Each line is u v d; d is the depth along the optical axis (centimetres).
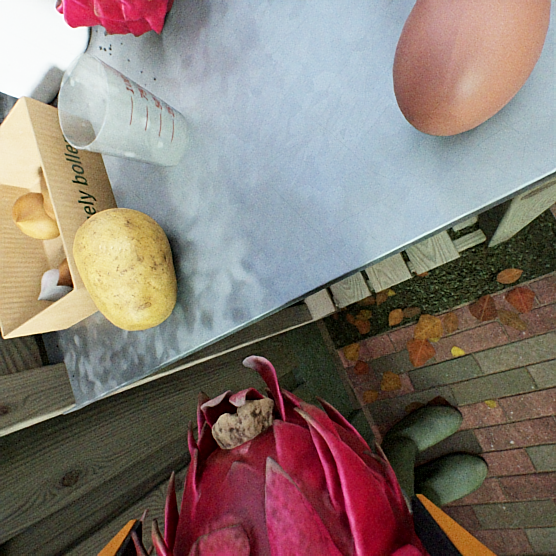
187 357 54.9
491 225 48.6
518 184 17.0
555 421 88.9
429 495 91.1
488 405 95.8
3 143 34.8
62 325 37.6
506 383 93.6
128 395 56.1
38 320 32.5
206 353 58.5
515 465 93.6
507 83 13.7
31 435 44.3
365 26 20.6
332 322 119.3
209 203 27.7
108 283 24.6
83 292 28.7
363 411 115.0
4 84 34.8
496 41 12.8
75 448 47.4
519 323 91.3
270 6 23.9
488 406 96.1
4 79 34.4
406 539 11.2
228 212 26.7
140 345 33.2
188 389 65.7
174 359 31.0
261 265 25.3
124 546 10.3
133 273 24.8
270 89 24.2
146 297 25.4
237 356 80.7
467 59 13.2
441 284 100.7
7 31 30.7
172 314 30.6
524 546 93.6
